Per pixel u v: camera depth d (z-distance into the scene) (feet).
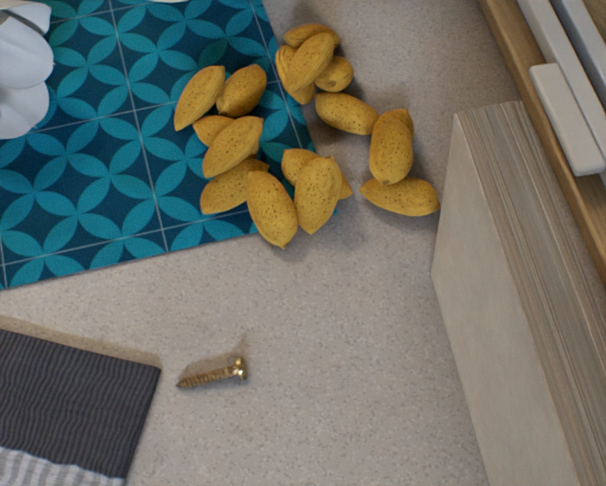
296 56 1.457
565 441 0.861
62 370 1.265
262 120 1.398
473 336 1.159
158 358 1.289
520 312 0.938
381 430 1.236
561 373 0.897
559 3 1.532
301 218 1.374
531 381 0.939
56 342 1.300
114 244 1.377
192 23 1.604
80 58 1.563
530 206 0.996
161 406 1.253
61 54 1.568
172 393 1.262
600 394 0.885
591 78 1.470
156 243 1.377
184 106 1.457
